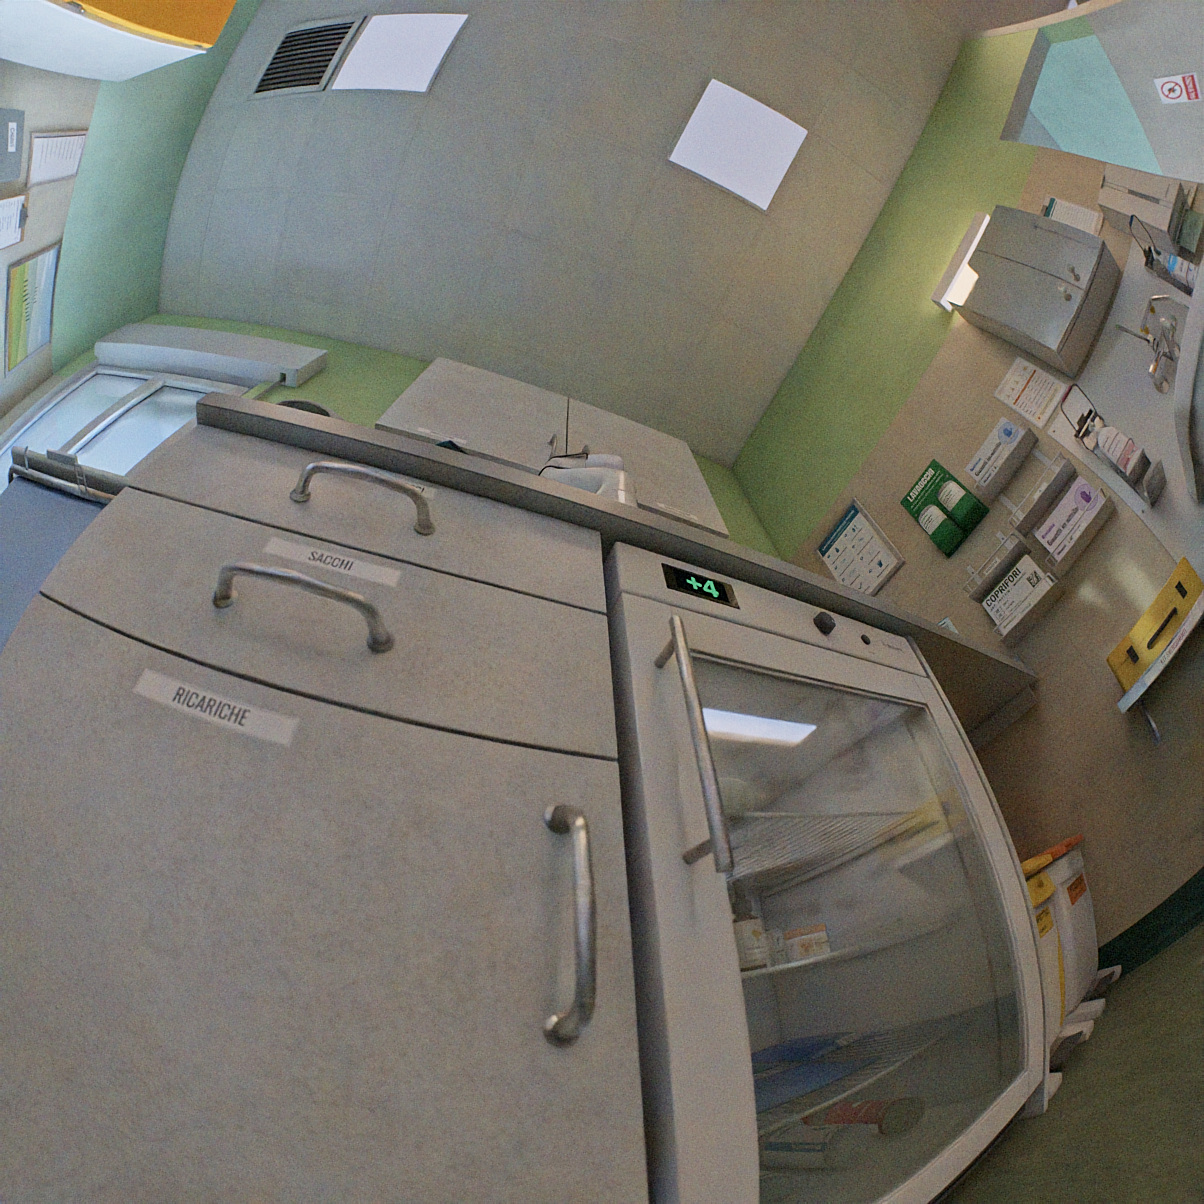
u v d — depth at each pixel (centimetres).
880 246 168.2
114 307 125.3
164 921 12.8
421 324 210.7
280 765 22.2
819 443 200.7
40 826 10.1
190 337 144.3
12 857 6.7
